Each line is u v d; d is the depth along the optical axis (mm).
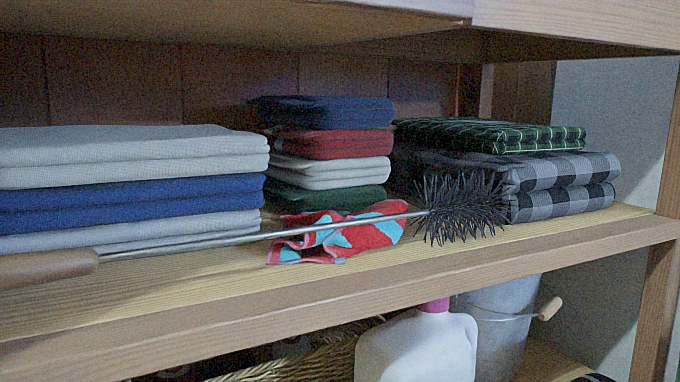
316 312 451
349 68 1018
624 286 997
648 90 924
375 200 770
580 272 1080
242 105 917
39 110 755
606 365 1045
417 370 565
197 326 398
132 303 436
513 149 746
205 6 418
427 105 1142
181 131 632
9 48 721
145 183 530
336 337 918
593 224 745
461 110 1199
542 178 709
